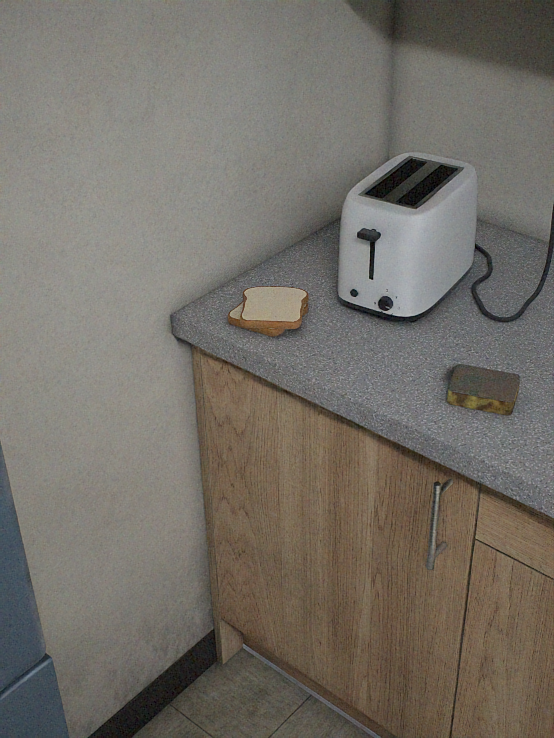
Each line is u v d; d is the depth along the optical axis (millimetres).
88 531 1763
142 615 1980
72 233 1491
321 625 1914
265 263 1859
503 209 1940
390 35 1921
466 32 1825
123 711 2042
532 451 1404
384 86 1966
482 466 1395
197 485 1965
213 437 1872
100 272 1563
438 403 1499
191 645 2159
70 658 1853
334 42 1800
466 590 1597
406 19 1895
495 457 1395
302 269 1838
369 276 1657
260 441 1781
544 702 1591
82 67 1398
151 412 1779
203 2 1526
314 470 1716
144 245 1616
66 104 1399
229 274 1807
